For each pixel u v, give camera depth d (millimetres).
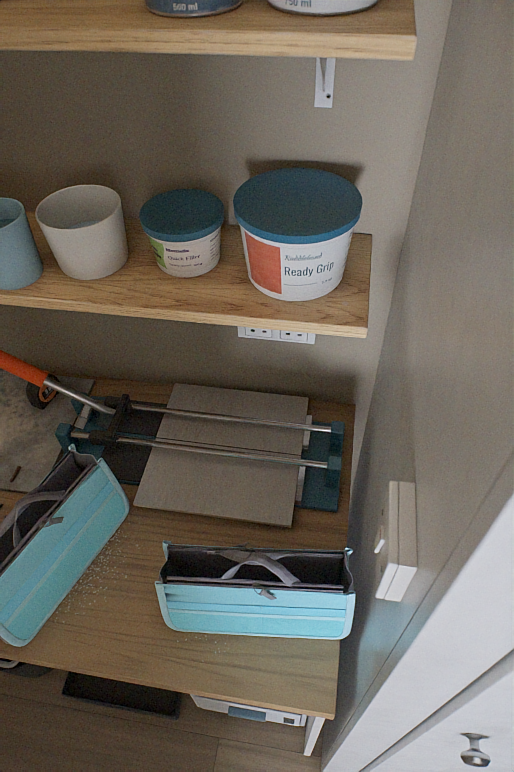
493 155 360
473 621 389
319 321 719
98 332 1131
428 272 578
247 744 1480
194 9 489
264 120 739
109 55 706
